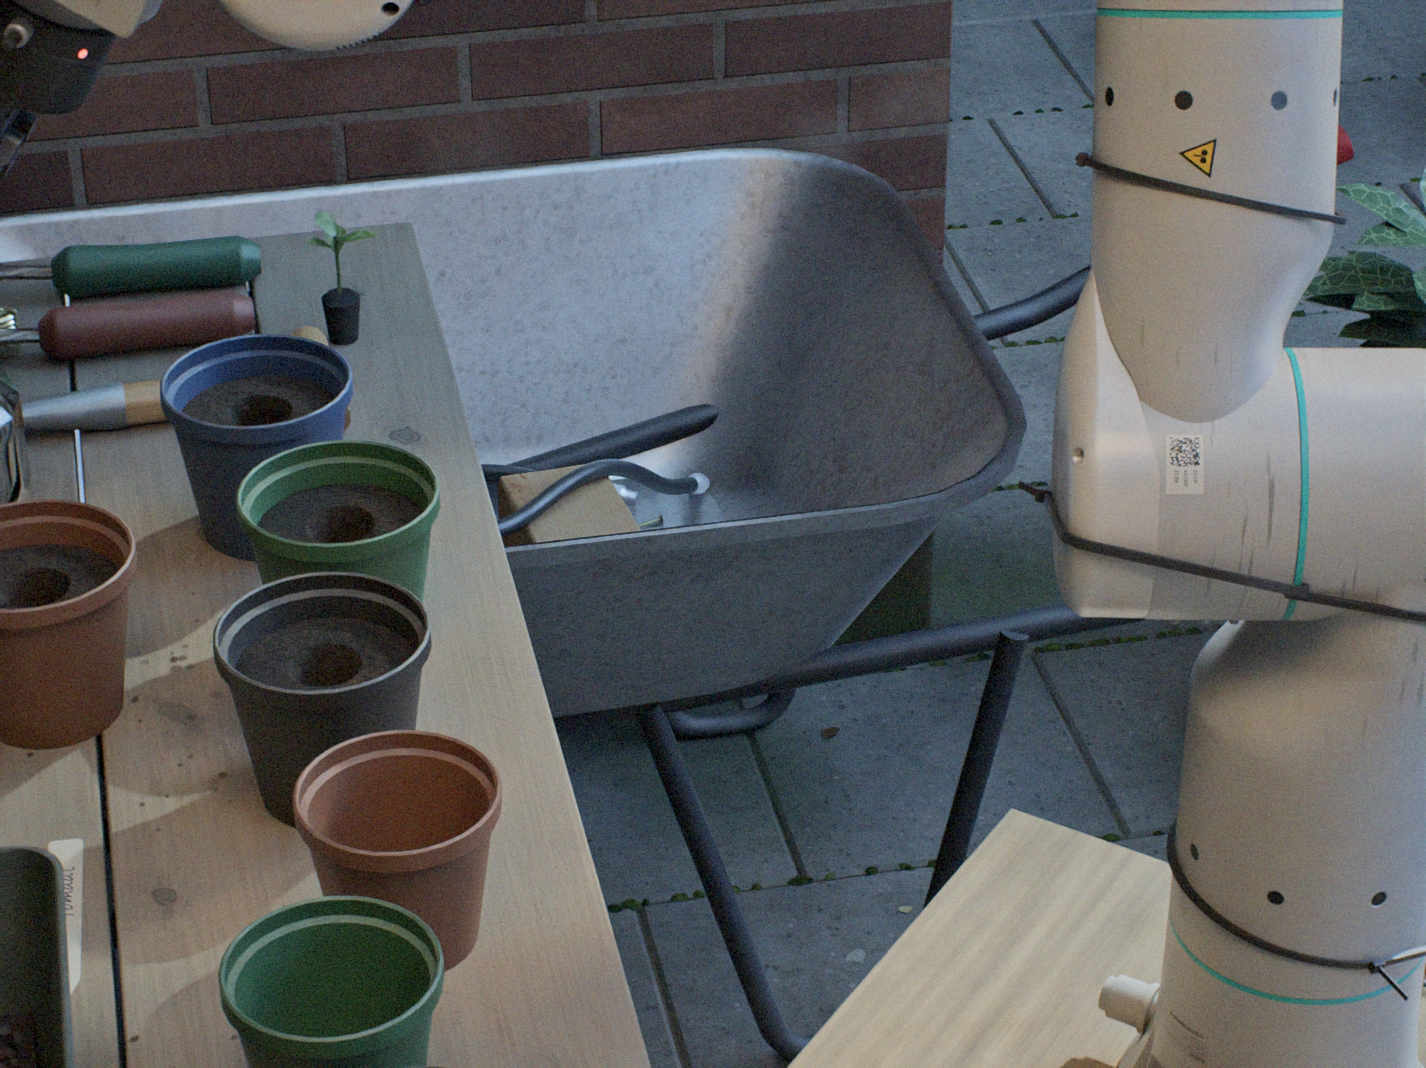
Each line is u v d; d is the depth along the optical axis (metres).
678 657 2.347
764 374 2.703
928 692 3.018
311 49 1.315
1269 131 1.305
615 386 2.720
